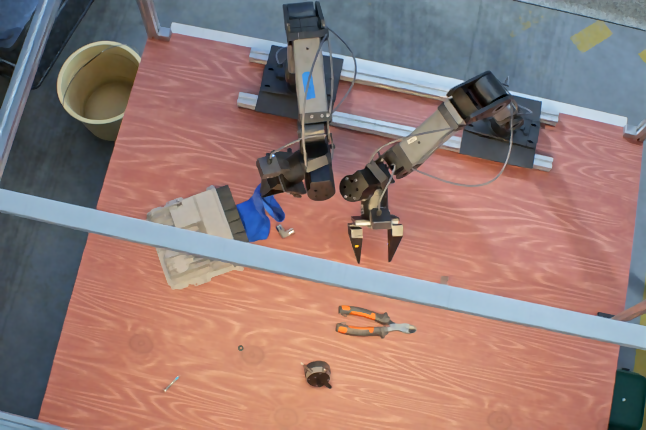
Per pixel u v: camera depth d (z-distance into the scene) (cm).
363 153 232.1
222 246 144.8
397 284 143.5
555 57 322.2
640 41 324.8
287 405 214.0
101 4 325.7
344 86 237.3
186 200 224.3
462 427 213.0
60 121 312.5
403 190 229.5
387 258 224.5
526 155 228.8
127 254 223.8
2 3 286.7
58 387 214.3
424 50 322.0
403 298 142.9
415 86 234.9
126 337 218.0
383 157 206.1
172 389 214.7
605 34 325.3
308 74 190.1
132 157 231.0
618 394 265.9
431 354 217.9
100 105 312.4
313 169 192.5
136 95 235.9
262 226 223.8
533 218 227.9
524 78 319.5
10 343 290.4
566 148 233.4
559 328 141.8
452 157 232.2
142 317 219.5
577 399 215.1
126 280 222.0
